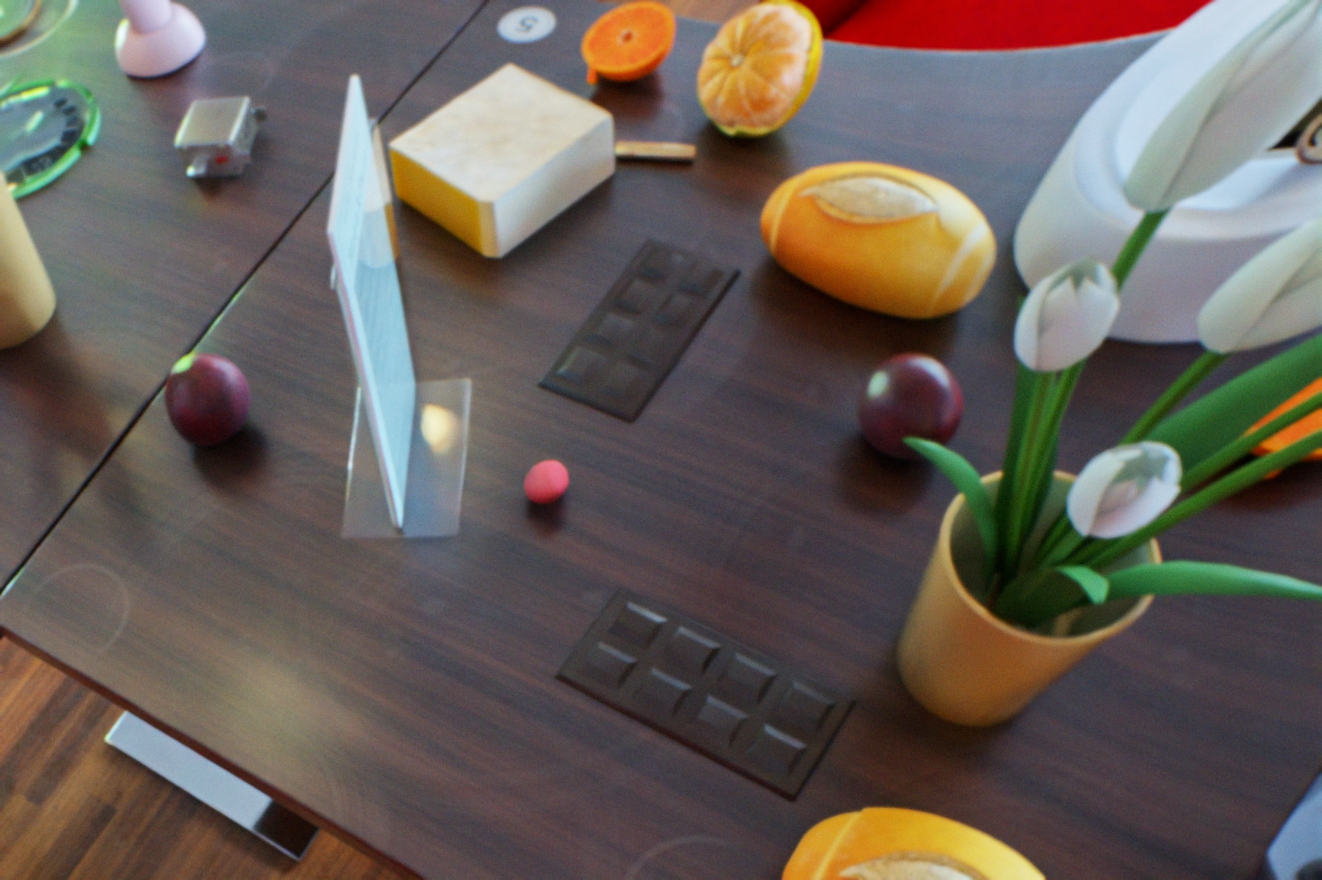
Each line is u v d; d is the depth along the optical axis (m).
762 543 0.544
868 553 0.528
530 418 0.608
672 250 0.624
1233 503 0.491
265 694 0.584
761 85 0.603
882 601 0.517
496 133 0.640
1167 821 0.447
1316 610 0.466
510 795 0.527
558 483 0.560
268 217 0.722
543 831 0.516
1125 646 0.478
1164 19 0.831
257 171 0.743
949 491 0.529
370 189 0.478
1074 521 0.307
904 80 0.636
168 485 0.655
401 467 0.589
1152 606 0.482
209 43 0.819
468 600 0.574
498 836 0.521
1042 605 0.408
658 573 0.552
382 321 0.517
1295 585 0.335
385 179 0.709
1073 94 0.600
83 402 0.699
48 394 0.710
